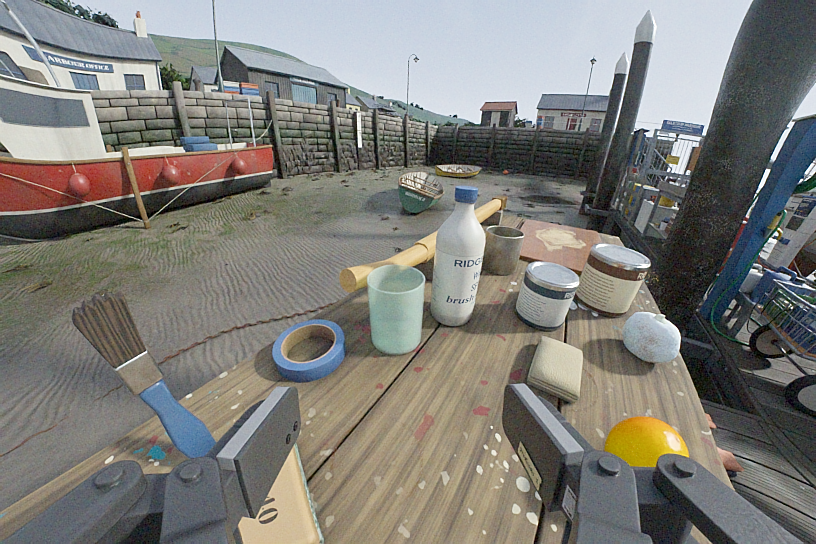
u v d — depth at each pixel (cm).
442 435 25.2
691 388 29.0
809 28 82.1
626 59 654.7
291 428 8.0
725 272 154.1
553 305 38.7
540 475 6.3
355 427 26.4
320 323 37.7
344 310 44.9
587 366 34.1
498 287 54.6
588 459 5.1
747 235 136.8
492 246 58.2
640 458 16.9
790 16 84.4
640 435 18.1
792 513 58.6
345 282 36.0
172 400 15.8
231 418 24.9
